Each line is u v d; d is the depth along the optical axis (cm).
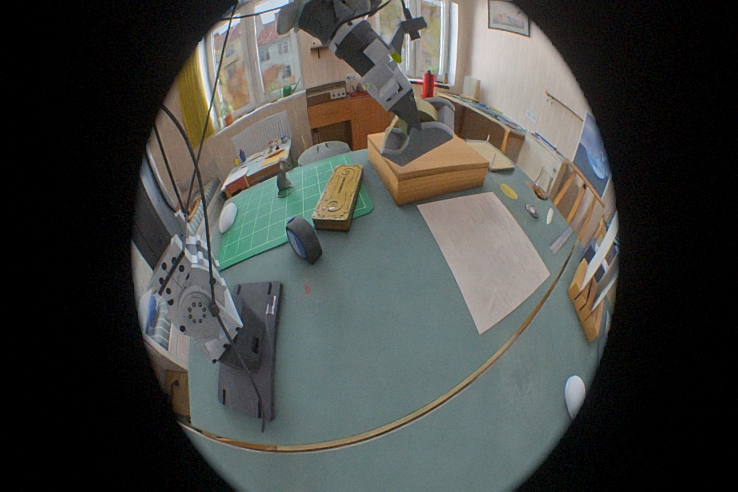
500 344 21.7
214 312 11.9
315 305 27.5
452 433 15.5
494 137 183.6
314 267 31.8
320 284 29.7
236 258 33.0
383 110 163.5
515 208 41.3
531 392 15.4
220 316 13.6
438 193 42.8
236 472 8.1
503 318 24.1
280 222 39.0
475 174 42.8
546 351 18.5
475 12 96.6
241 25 65.5
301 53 121.3
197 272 10.6
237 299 19.3
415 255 32.7
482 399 17.4
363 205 41.0
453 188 43.5
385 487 11.6
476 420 15.8
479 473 10.4
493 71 135.1
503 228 36.3
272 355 21.3
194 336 10.3
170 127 72.1
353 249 34.0
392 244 34.4
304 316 26.3
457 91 203.2
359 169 45.6
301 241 28.0
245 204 45.3
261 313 25.1
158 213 5.5
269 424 15.7
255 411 15.7
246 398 16.5
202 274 11.3
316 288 29.3
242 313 18.5
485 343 22.3
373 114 163.4
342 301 27.9
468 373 20.2
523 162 124.7
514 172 55.5
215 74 88.3
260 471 10.3
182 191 129.9
